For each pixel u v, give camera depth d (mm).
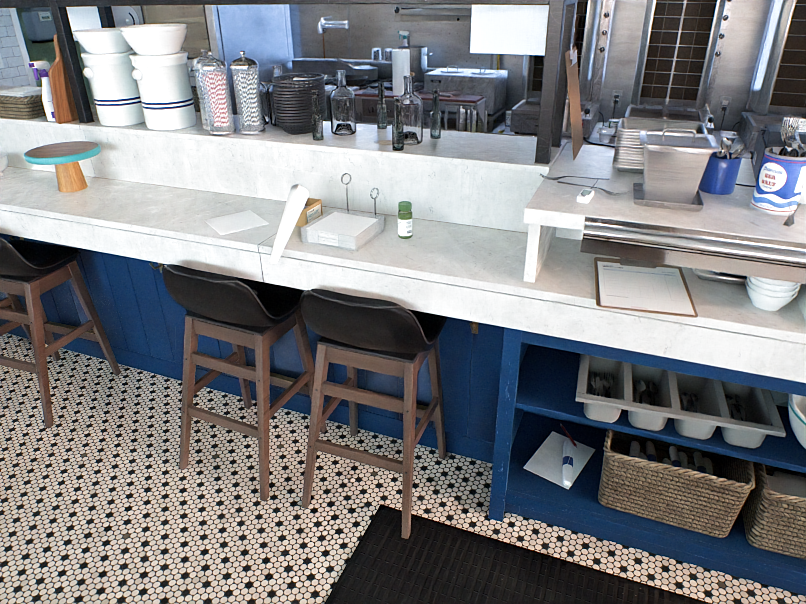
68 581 1804
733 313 1401
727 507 1693
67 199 2203
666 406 1677
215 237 1850
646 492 1779
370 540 1933
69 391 2666
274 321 1924
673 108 4031
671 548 1783
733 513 1698
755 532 1705
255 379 2005
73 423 2469
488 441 2207
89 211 2080
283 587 1788
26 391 2667
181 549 1911
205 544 1928
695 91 3874
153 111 2189
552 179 1651
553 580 1795
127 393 2651
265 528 1985
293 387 2161
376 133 2136
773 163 1356
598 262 1652
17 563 1860
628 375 1734
